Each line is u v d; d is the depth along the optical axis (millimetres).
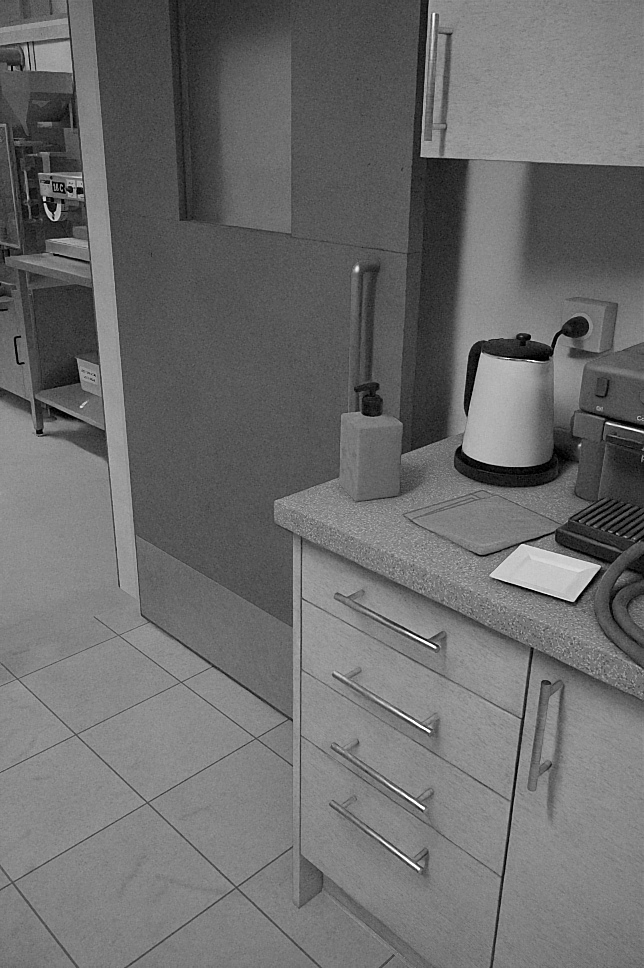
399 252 1581
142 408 2387
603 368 1114
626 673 965
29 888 1758
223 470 2178
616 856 1096
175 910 1714
